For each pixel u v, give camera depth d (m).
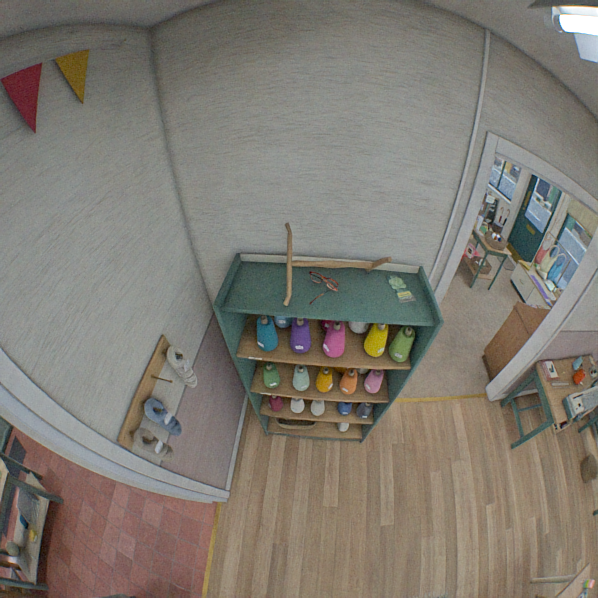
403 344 0.924
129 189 0.593
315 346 1.074
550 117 0.396
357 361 1.014
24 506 0.635
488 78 0.428
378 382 1.193
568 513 0.707
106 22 0.243
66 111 0.275
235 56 0.532
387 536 1.271
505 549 0.861
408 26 0.404
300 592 1.010
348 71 0.546
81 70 0.256
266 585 1.046
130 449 0.606
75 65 0.230
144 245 0.713
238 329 1.075
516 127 0.496
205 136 0.723
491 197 3.728
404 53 0.470
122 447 0.568
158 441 0.678
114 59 0.349
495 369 2.012
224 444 1.536
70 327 0.411
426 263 0.980
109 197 0.513
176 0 0.311
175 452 0.899
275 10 0.425
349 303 0.863
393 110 0.605
